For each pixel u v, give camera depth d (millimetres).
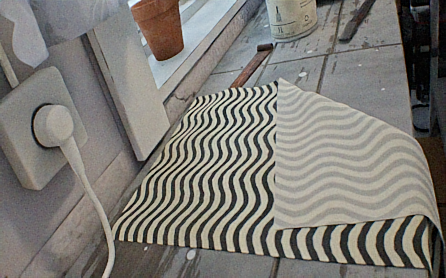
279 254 298
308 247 293
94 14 315
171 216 392
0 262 318
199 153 477
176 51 676
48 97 342
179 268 329
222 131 502
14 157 319
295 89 495
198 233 354
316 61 574
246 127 486
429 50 1245
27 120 320
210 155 463
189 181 433
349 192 323
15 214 336
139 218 411
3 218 324
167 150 518
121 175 481
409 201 287
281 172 379
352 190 323
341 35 593
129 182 496
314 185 346
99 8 320
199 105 606
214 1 964
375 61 502
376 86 450
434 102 1176
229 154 448
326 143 391
